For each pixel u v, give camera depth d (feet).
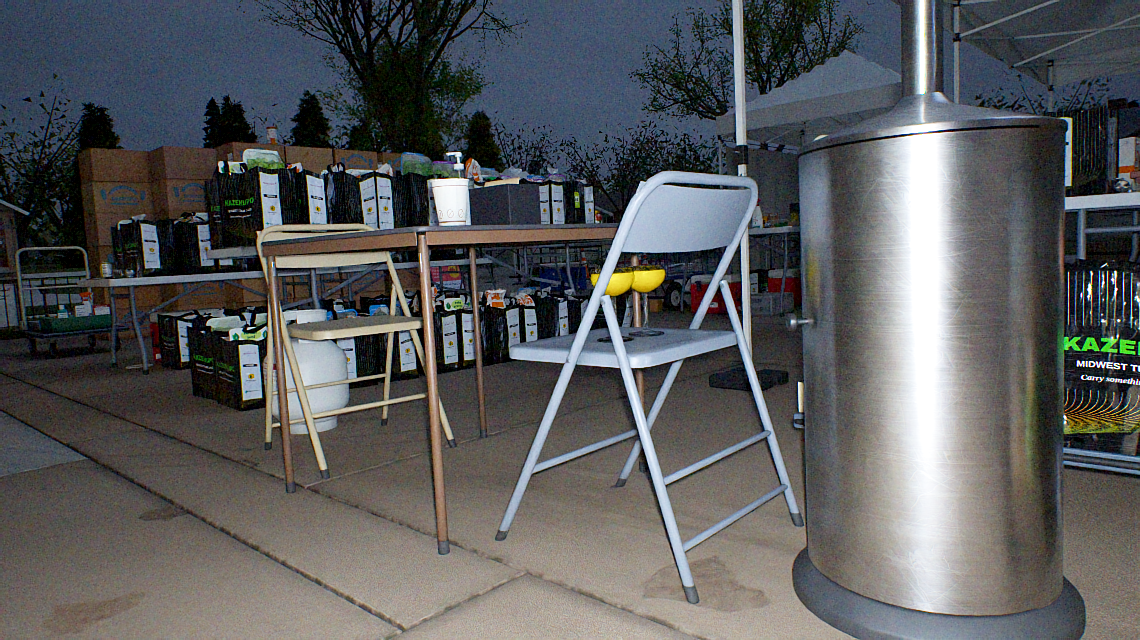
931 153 3.535
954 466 3.639
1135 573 4.494
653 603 4.412
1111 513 5.432
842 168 3.815
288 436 6.863
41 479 7.829
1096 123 9.393
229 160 23.428
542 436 5.090
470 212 7.269
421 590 4.744
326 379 9.190
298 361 9.037
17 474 8.080
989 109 3.717
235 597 4.788
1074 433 4.802
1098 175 9.429
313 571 5.125
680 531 5.494
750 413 9.125
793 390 10.372
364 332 7.596
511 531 5.666
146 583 5.078
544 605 4.457
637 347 5.030
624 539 5.398
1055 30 21.954
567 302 15.737
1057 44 23.353
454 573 4.971
